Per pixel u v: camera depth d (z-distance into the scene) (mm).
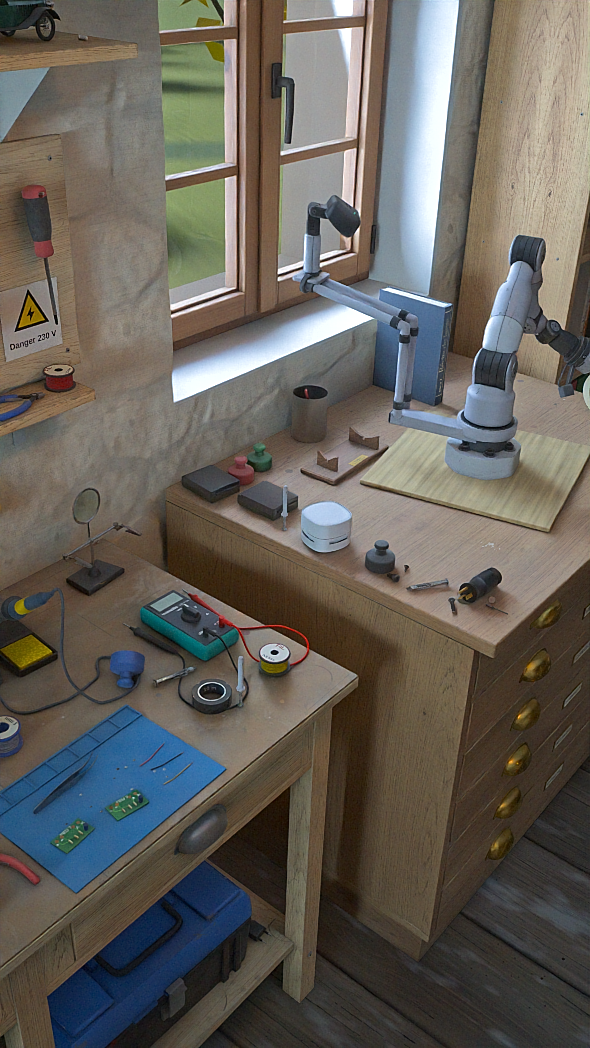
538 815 2391
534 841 2336
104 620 1676
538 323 2118
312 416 2111
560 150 2273
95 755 1409
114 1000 1586
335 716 1897
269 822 2188
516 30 2231
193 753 1418
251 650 1621
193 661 1593
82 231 1605
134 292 1739
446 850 1866
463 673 1639
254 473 2021
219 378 2044
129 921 1369
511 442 2052
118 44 1292
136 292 1742
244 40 1968
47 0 1289
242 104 2032
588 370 2169
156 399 1882
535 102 2267
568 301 2404
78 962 1308
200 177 2028
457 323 2626
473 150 2434
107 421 1803
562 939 2111
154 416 1896
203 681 1524
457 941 2099
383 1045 1901
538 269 1958
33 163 1471
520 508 1916
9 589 1742
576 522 1898
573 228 2325
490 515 1899
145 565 1818
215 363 2109
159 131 1656
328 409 2289
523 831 2336
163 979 1640
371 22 2241
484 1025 1942
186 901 1738
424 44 2275
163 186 1706
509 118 2320
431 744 1756
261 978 1831
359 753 1894
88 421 1769
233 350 2174
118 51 1293
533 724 1913
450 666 1652
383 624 1715
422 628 1659
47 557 1816
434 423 2020
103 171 1592
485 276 2520
